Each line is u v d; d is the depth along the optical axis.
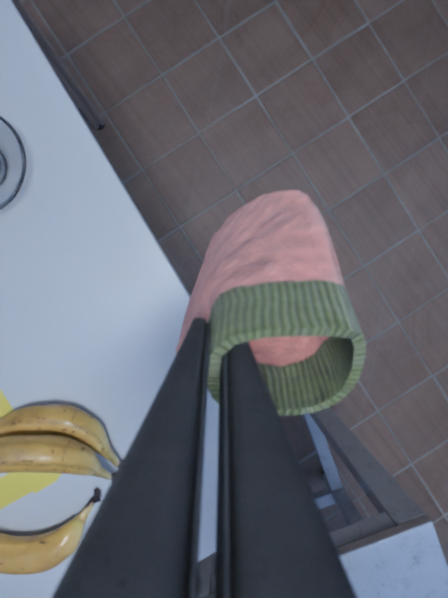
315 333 0.108
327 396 0.129
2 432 0.417
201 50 1.325
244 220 0.179
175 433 0.083
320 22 1.328
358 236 1.360
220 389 0.109
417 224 1.363
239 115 1.335
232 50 1.326
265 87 1.333
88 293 0.445
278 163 1.346
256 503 0.071
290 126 1.339
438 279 1.372
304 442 1.386
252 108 1.335
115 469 0.453
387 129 1.347
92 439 0.426
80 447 0.408
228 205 1.347
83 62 1.316
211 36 1.322
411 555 0.517
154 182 1.337
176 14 1.317
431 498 1.404
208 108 1.331
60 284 0.443
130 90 1.323
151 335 0.448
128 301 0.446
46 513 0.454
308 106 1.338
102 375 0.449
